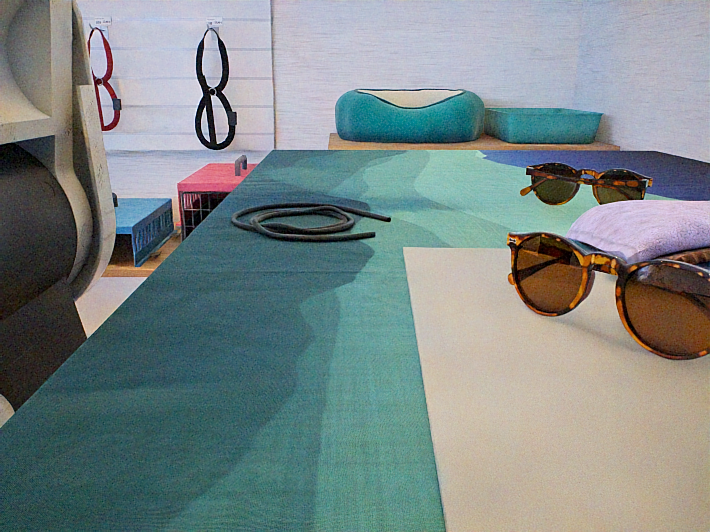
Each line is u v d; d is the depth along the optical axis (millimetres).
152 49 2278
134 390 293
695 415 265
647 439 247
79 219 446
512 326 361
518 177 950
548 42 2320
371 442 252
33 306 394
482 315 378
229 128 2282
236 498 218
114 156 2404
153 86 2316
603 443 245
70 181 447
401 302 411
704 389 288
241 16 2253
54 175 431
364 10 2274
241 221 645
